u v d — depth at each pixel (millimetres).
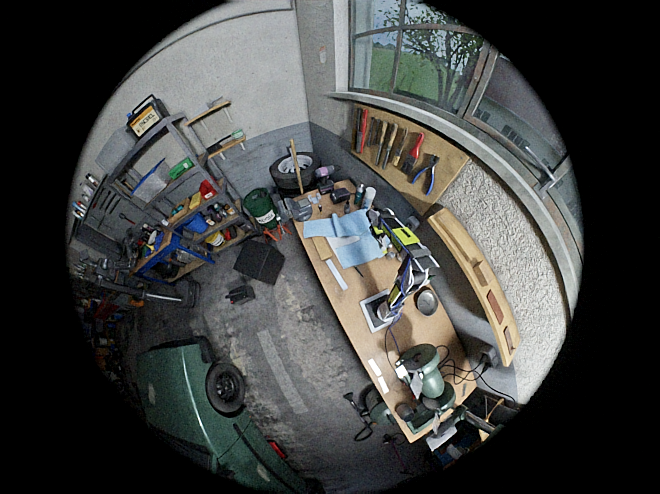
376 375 449
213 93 512
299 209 811
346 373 1051
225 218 1431
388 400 366
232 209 1395
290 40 363
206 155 865
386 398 374
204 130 728
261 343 1233
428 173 410
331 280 703
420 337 512
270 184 1689
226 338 1234
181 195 1056
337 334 1275
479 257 302
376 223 468
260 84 642
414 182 499
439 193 404
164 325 1193
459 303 456
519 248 164
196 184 1093
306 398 908
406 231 363
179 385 371
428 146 346
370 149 646
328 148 1130
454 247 330
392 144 494
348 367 1084
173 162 743
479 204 273
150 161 554
